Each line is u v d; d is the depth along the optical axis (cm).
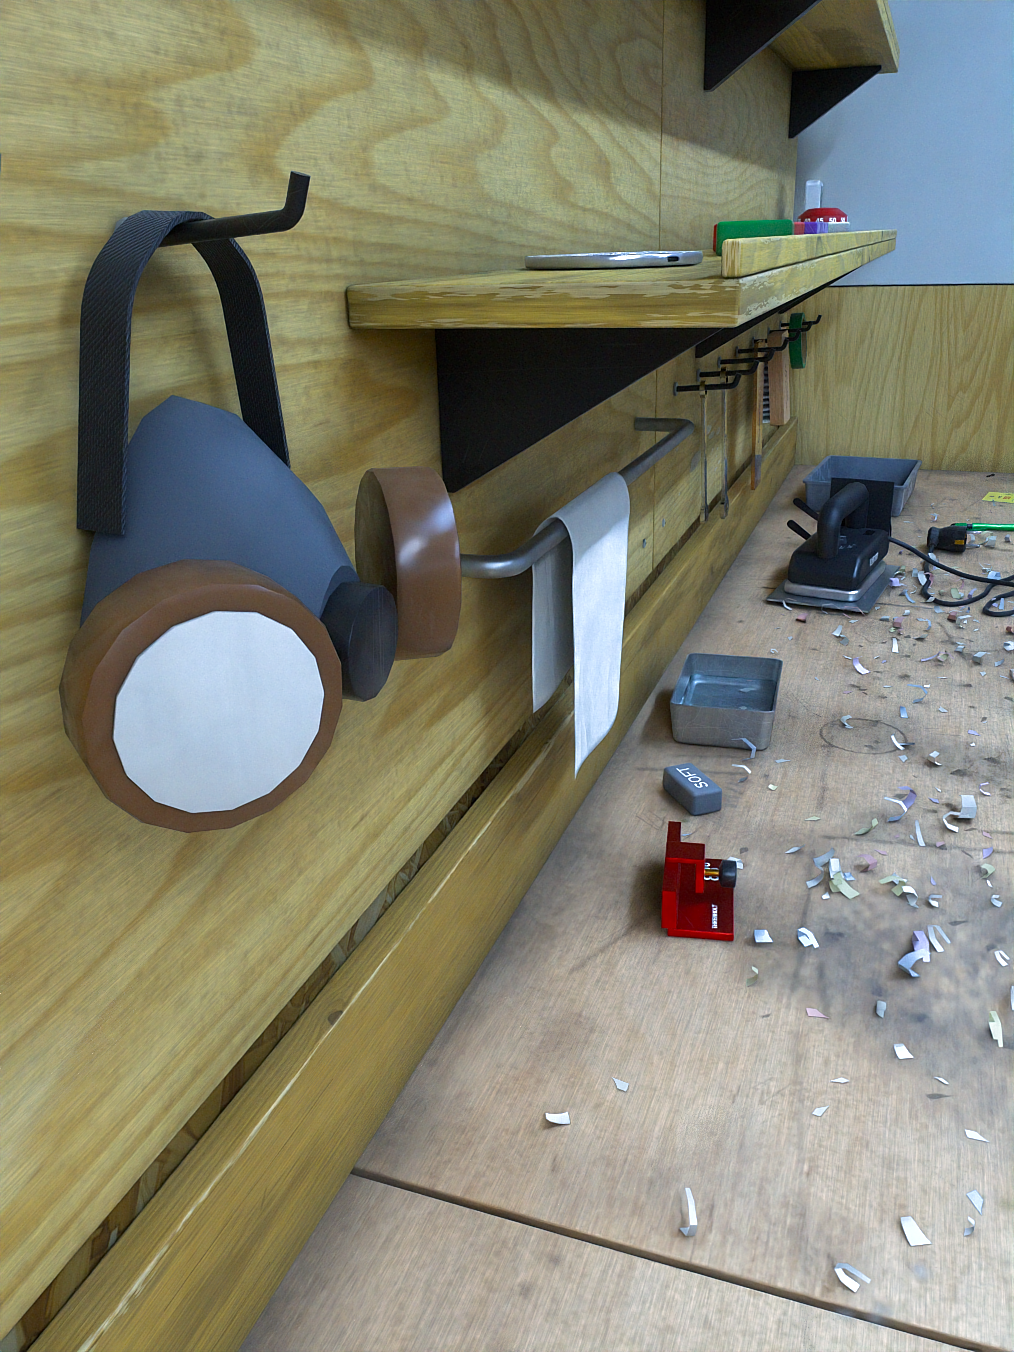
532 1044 60.6
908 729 97.0
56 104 30.7
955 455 200.0
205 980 42.6
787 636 120.1
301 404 44.7
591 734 70.9
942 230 187.4
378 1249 48.5
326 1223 49.9
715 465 137.7
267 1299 45.9
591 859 78.5
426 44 51.6
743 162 133.9
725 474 123.2
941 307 191.9
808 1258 47.3
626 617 100.2
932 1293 45.5
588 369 53.7
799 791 86.9
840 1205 49.9
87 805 35.2
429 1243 48.7
